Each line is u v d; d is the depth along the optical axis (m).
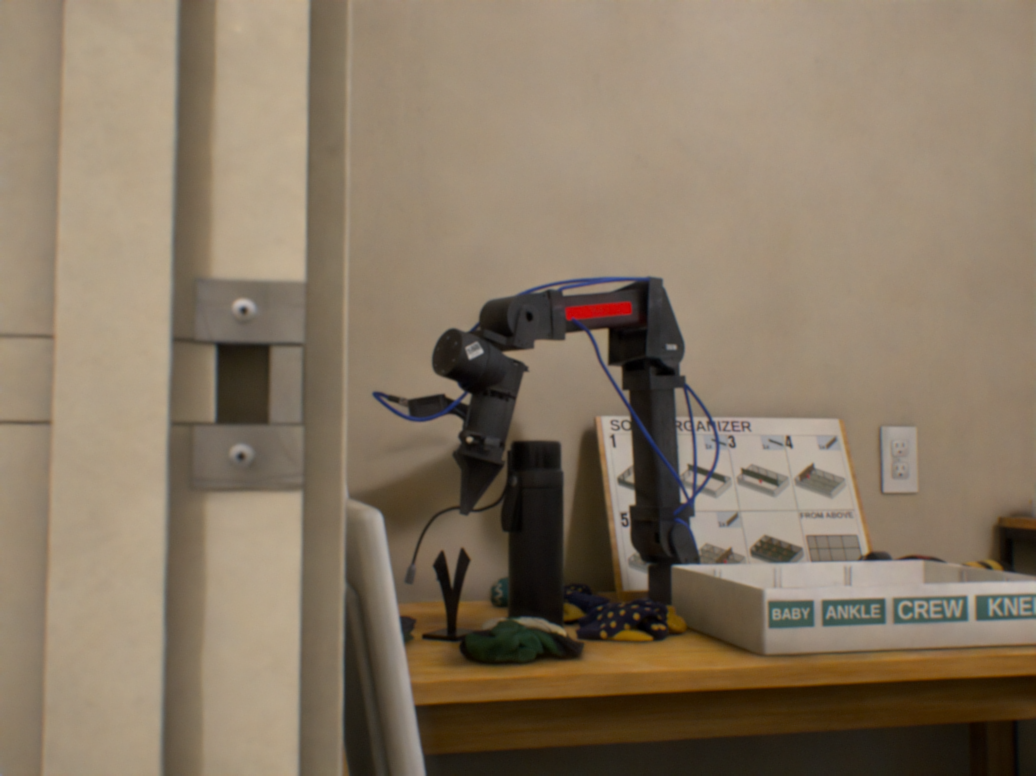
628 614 1.344
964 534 1.947
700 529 1.726
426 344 1.746
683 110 1.873
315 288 0.346
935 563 1.571
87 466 0.299
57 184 0.312
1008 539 1.932
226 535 0.317
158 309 0.306
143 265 0.305
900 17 1.981
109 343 0.302
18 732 0.301
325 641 0.340
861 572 1.573
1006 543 1.930
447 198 1.768
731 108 1.893
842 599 1.261
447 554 1.733
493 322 1.405
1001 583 1.311
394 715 0.459
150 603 0.300
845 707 1.248
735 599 1.307
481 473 1.381
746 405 1.866
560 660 1.208
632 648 1.286
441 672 1.139
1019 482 1.980
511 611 1.376
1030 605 1.318
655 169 1.854
